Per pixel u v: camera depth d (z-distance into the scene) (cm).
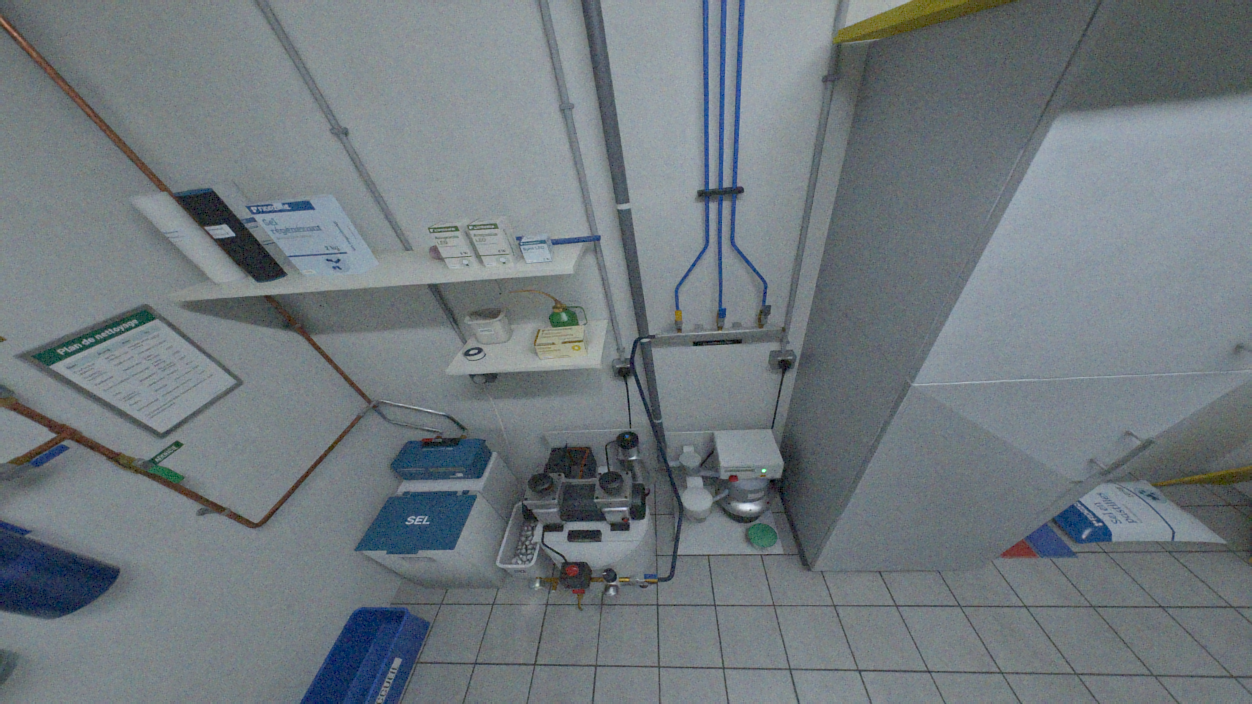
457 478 150.0
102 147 86.5
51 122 79.4
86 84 81.7
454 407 156.3
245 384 110.5
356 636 136.6
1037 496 99.4
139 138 88.9
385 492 158.2
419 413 159.7
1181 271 53.8
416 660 137.6
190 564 94.5
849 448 100.1
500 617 147.0
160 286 94.0
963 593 139.9
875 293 80.3
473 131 86.1
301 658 118.4
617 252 106.0
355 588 139.7
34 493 72.8
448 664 135.7
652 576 120.1
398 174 93.0
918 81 61.5
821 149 85.1
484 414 159.1
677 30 73.2
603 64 73.0
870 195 78.5
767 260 106.6
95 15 73.8
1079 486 95.3
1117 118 41.3
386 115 84.4
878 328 80.5
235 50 77.1
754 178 91.6
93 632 78.3
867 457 91.1
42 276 76.3
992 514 107.1
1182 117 41.1
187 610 93.1
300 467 124.0
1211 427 153.0
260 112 84.6
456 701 126.8
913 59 62.2
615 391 146.9
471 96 81.5
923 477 94.2
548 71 78.2
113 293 85.9
